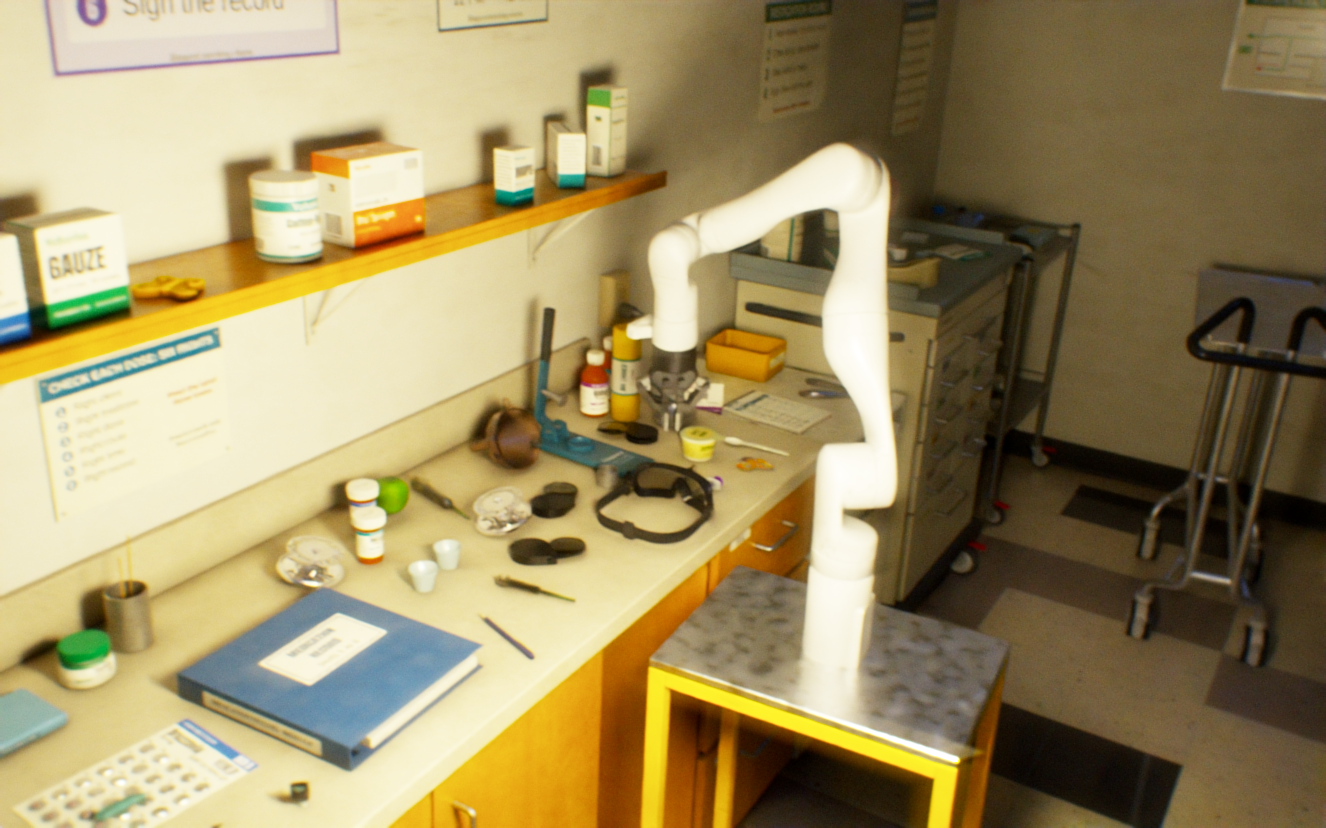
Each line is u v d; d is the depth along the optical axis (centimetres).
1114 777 304.1
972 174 459.1
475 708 166.9
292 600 190.2
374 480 226.7
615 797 254.8
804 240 354.2
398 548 206.4
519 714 171.1
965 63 448.7
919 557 342.9
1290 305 359.7
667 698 185.4
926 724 170.9
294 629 176.1
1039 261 409.9
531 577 199.3
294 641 173.3
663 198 297.1
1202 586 393.5
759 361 299.5
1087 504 444.5
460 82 225.4
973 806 201.0
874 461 172.4
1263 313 351.3
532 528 214.9
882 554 310.5
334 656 170.3
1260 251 417.8
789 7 329.5
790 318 316.4
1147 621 357.2
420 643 174.0
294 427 209.4
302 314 205.0
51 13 157.4
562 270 267.1
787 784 295.2
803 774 298.9
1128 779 303.7
